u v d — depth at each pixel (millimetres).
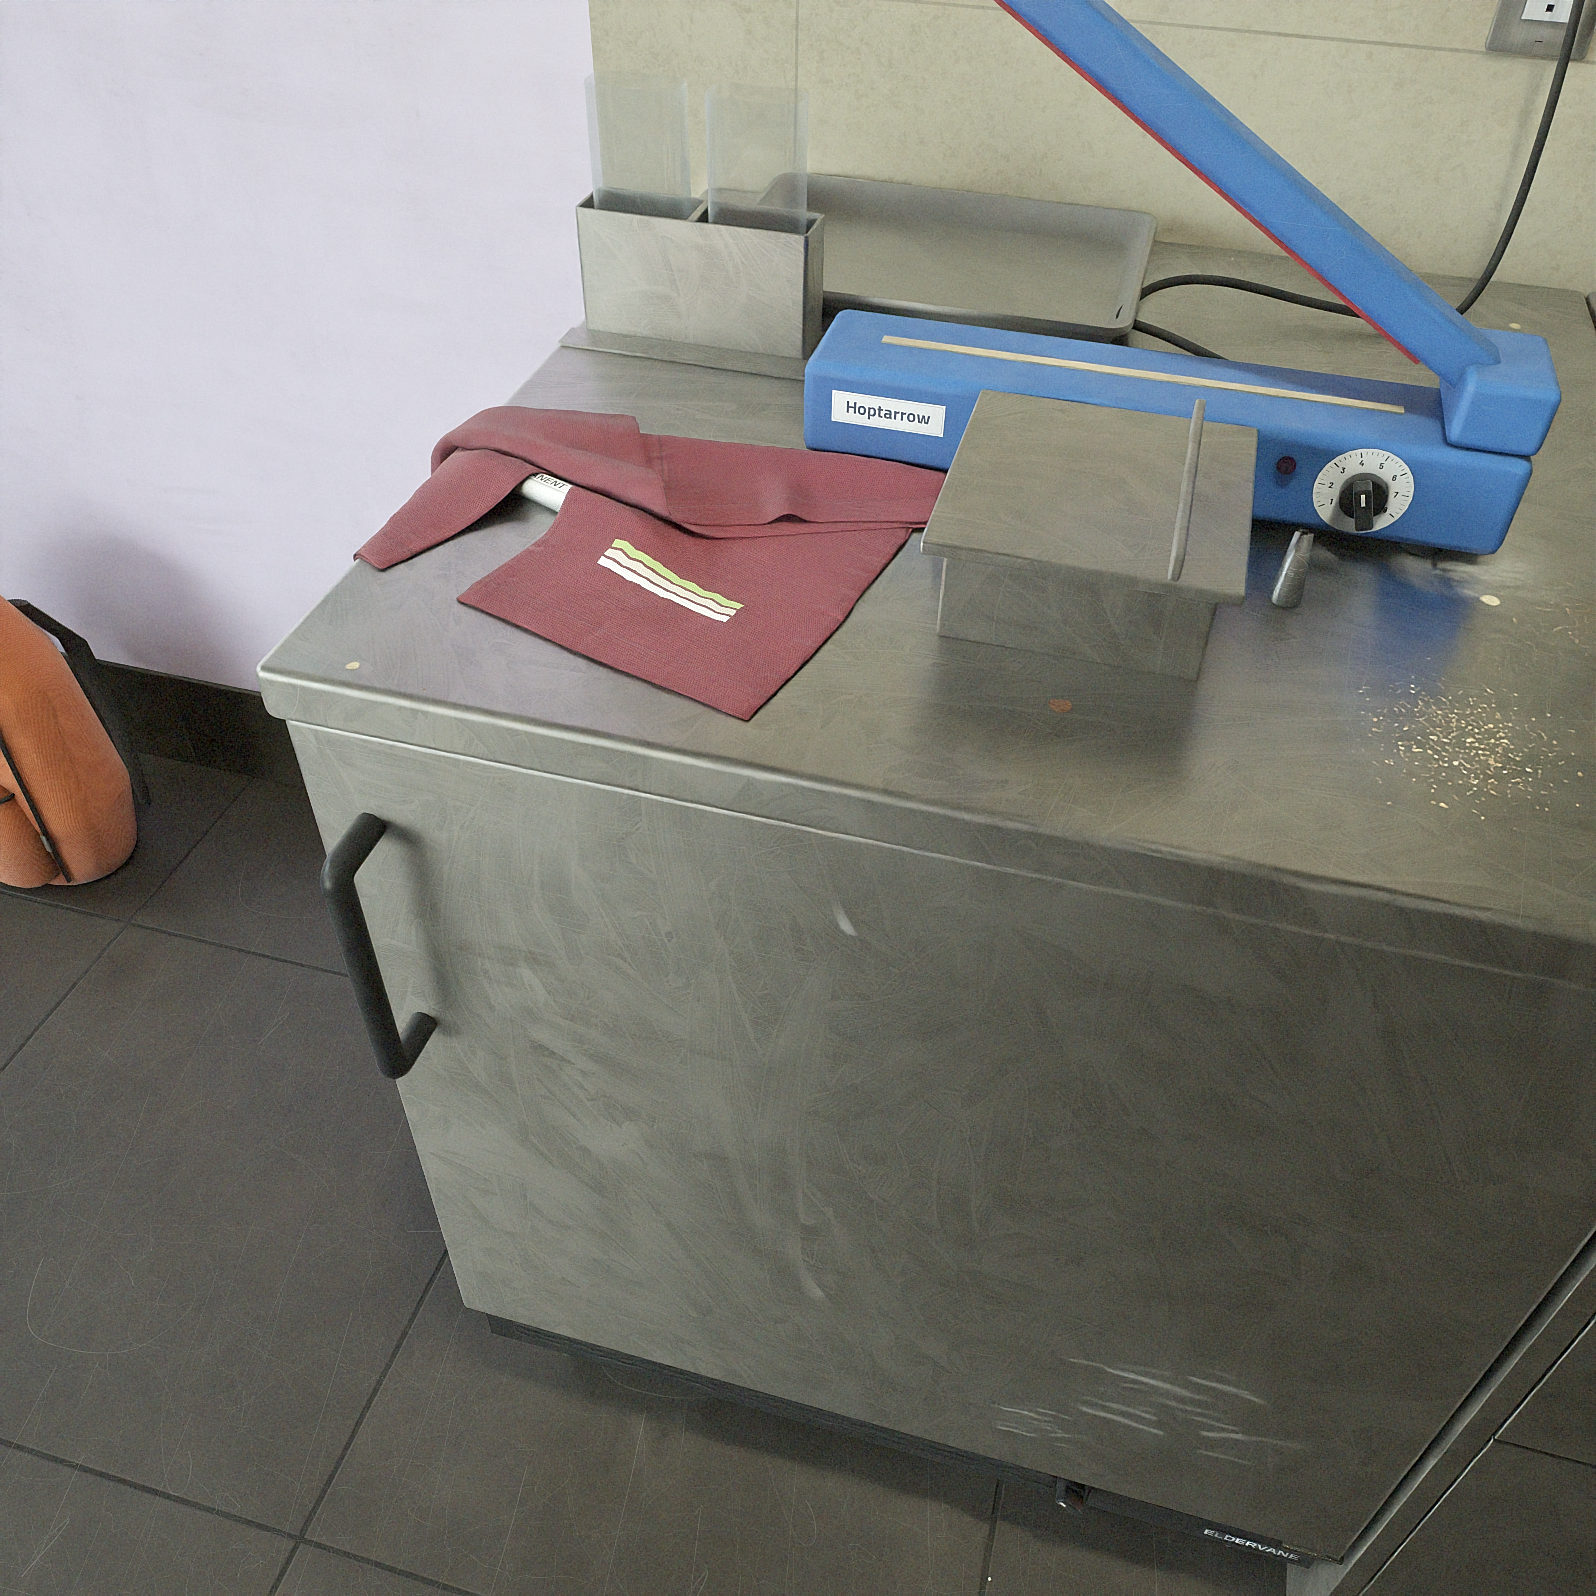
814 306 981
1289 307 1077
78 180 1428
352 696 712
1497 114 1054
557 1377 1358
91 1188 1501
